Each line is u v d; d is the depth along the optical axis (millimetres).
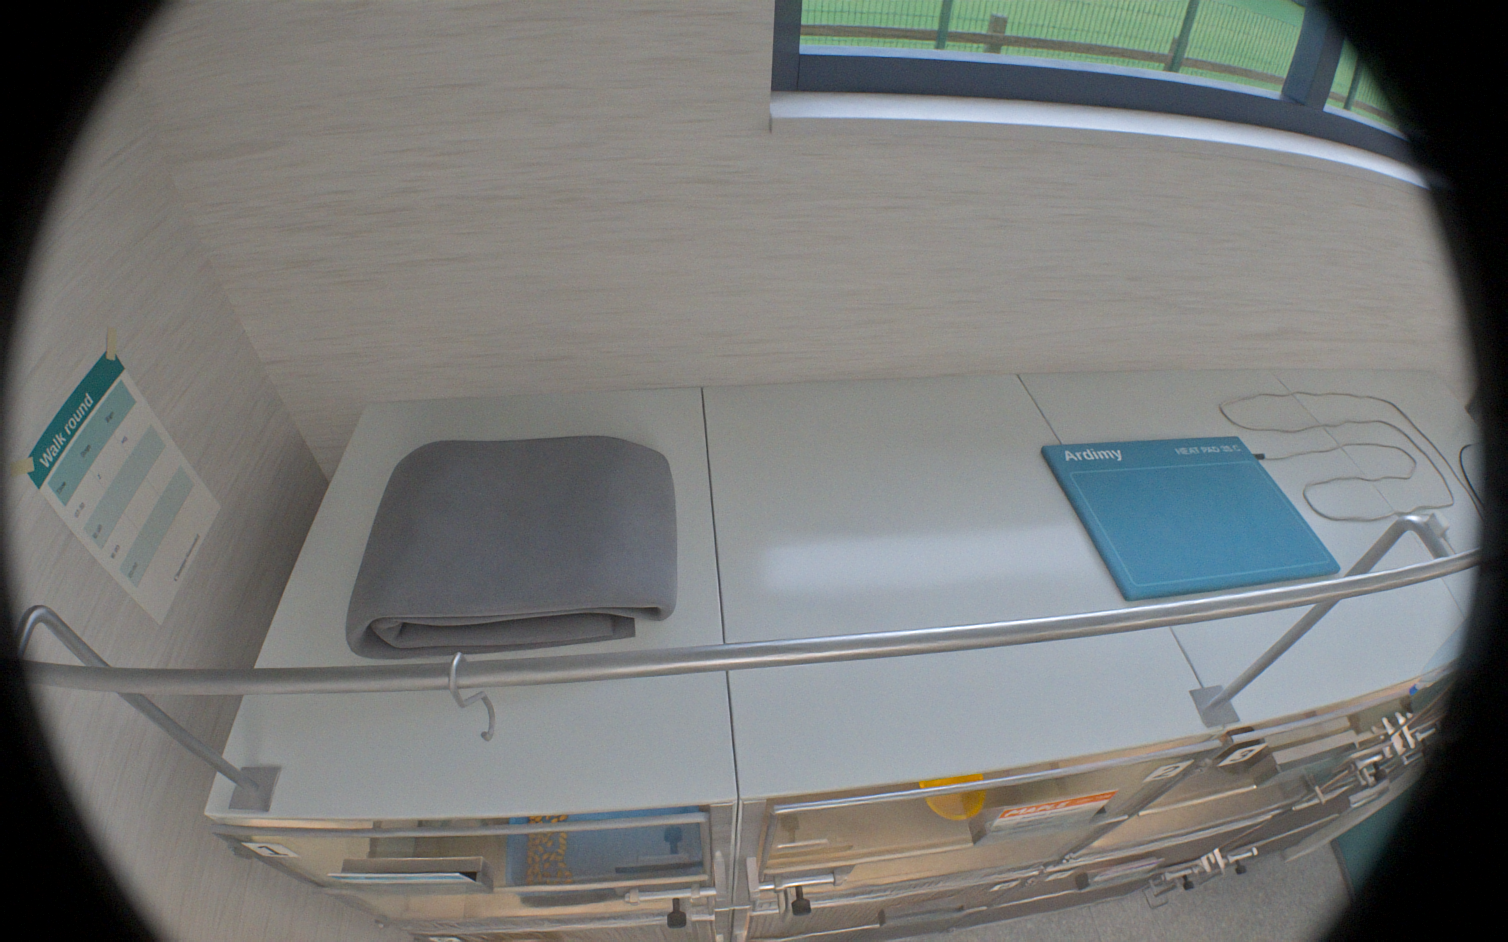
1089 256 1041
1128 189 959
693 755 702
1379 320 1187
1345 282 1112
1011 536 929
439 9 710
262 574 998
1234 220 1007
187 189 806
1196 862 1404
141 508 740
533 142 838
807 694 755
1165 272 1073
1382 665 771
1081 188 953
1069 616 408
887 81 919
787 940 1325
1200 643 805
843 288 1045
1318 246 1051
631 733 717
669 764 694
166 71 690
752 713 737
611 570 771
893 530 932
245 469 970
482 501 834
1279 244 1045
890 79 917
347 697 731
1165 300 1116
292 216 861
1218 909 1794
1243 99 956
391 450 1025
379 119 789
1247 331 1183
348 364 1048
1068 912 1824
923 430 1087
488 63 761
